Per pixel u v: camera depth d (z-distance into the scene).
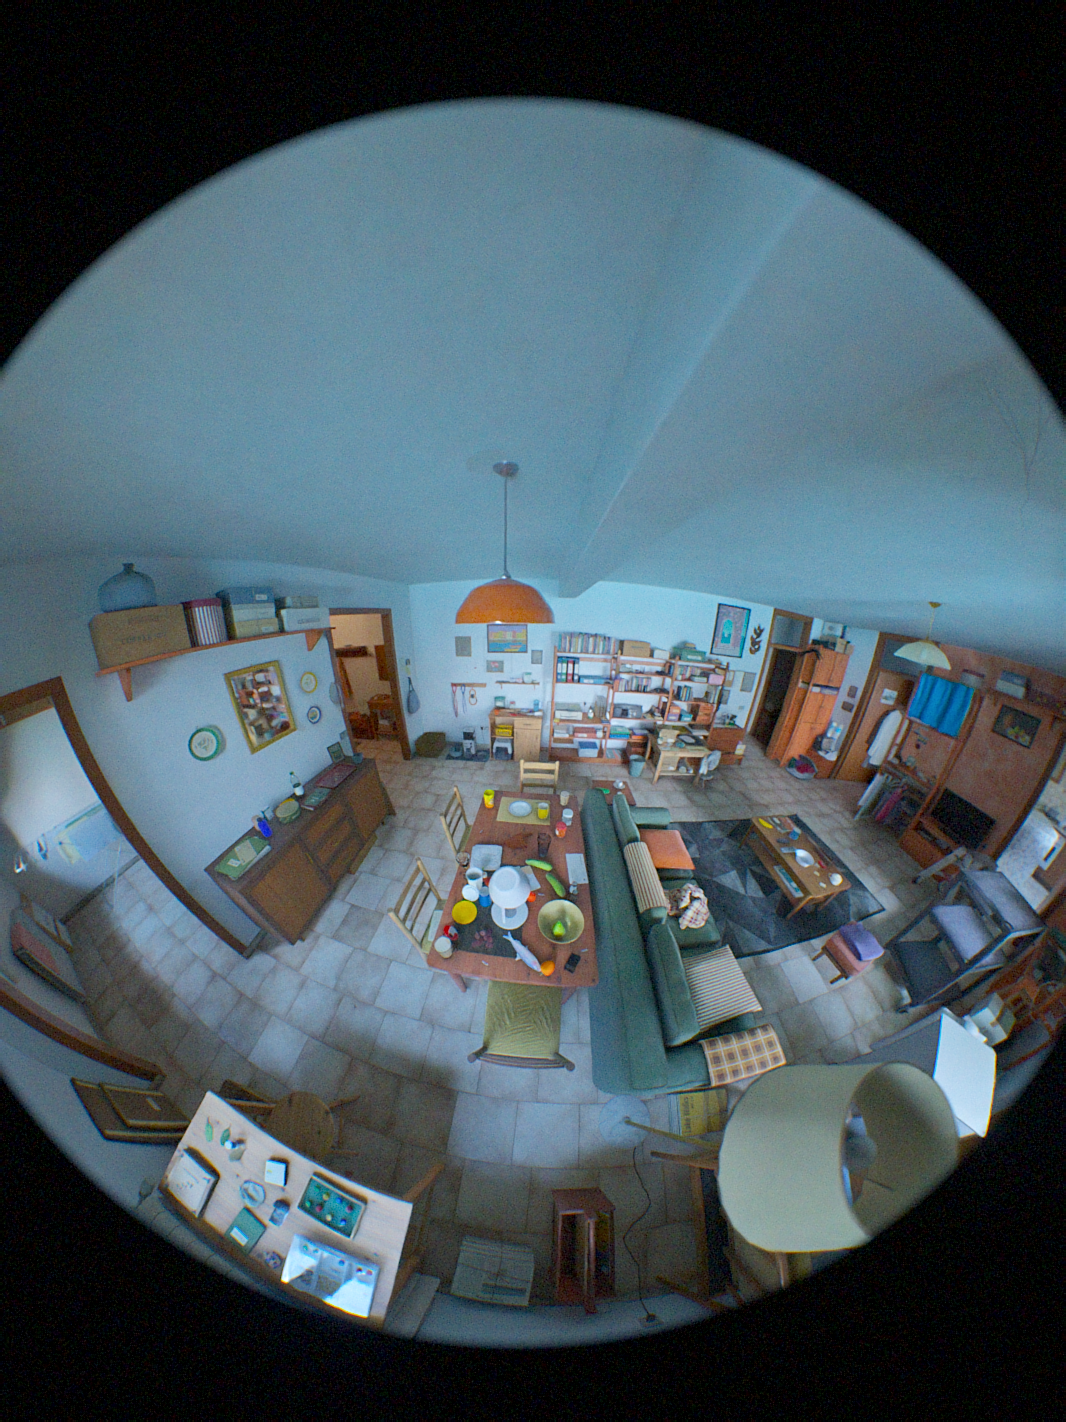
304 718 1.929
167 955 0.799
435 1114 0.583
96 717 0.467
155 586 0.671
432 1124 0.534
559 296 0.150
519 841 1.625
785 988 0.929
